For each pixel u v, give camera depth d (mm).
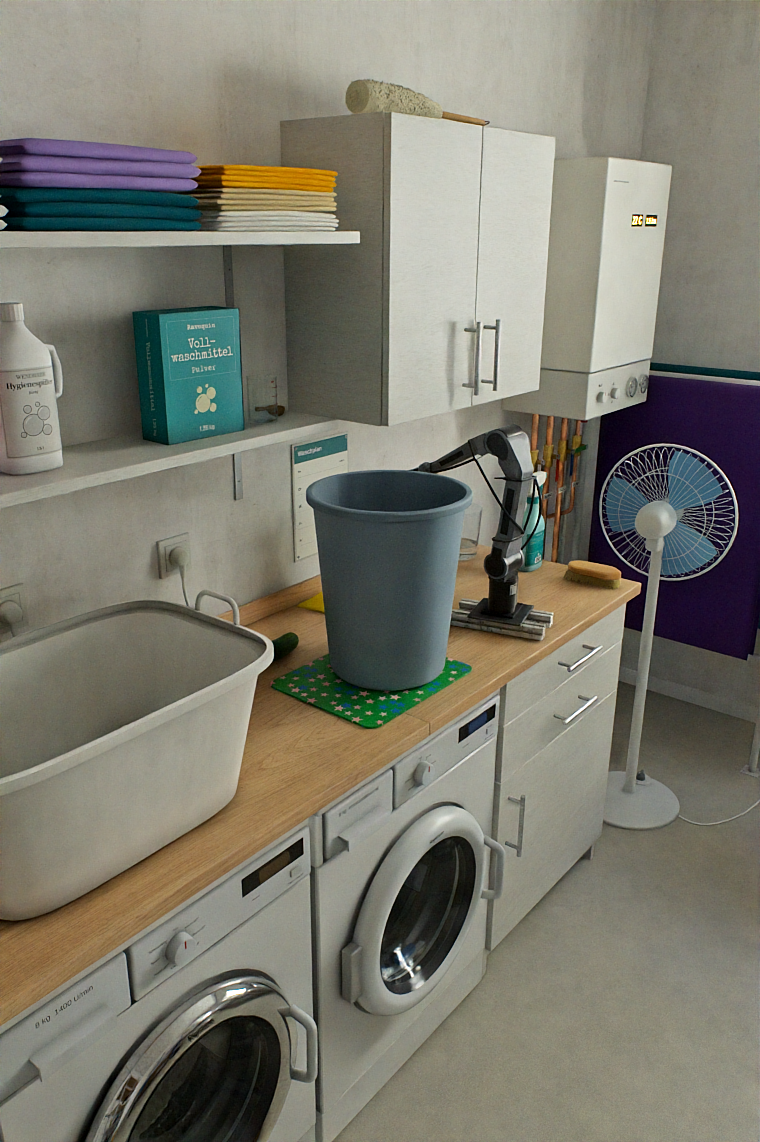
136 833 1348
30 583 1757
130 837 1340
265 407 1991
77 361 1729
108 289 1747
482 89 2502
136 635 1659
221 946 1490
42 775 1152
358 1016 1886
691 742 3452
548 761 2339
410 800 1858
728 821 2992
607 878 2727
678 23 3108
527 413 3081
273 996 1559
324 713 1810
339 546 1777
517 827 2281
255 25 1874
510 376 2368
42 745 1563
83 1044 1258
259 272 2029
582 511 3415
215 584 2136
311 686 1907
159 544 1968
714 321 3295
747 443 2942
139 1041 1401
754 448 2932
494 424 2934
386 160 1840
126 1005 1344
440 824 1889
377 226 1894
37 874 1232
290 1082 1657
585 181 2570
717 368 3258
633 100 3168
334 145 1907
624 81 3091
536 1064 2120
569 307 2700
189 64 1775
